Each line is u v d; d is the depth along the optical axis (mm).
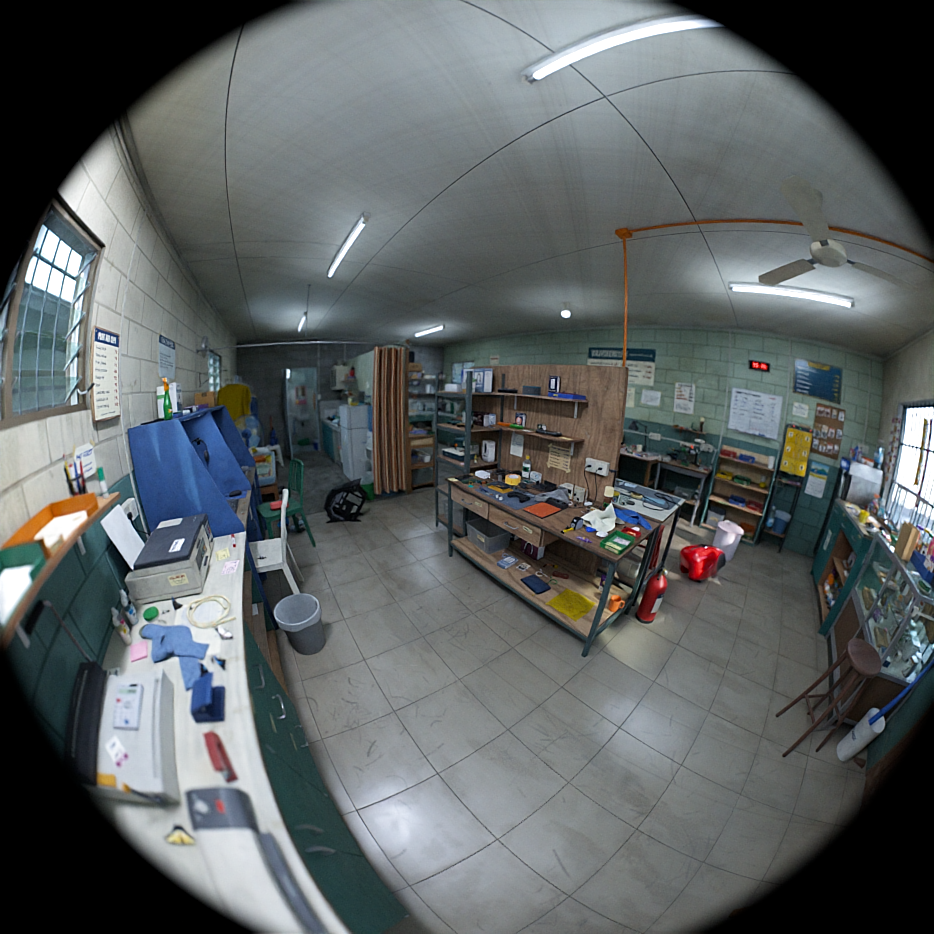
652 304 2821
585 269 2244
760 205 638
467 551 2434
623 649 1569
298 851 164
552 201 1263
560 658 1548
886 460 1040
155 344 1035
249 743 357
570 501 2014
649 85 275
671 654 1462
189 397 1854
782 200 500
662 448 3867
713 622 1656
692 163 611
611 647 1598
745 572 2188
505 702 1261
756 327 2397
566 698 1268
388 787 759
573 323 4485
